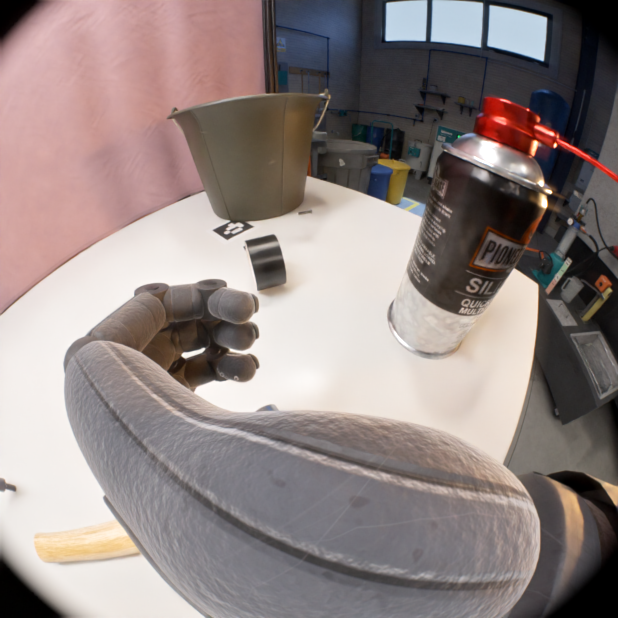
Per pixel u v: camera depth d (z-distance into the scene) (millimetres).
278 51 2091
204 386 205
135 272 337
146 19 180
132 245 405
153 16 184
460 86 2150
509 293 291
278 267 260
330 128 3667
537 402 796
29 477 84
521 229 104
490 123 89
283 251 360
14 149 155
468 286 149
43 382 176
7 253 240
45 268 347
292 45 2117
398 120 3363
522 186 88
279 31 1844
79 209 365
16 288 290
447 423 172
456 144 117
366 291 295
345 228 411
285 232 402
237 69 425
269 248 256
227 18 290
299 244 373
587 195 736
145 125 374
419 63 2314
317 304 280
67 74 152
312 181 611
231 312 89
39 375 181
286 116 291
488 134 95
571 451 529
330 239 383
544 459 571
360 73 3156
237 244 378
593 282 800
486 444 150
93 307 279
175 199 557
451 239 140
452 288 159
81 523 80
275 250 257
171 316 87
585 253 860
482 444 151
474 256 133
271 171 358
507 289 298
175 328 98
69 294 303
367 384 208
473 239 127
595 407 428
